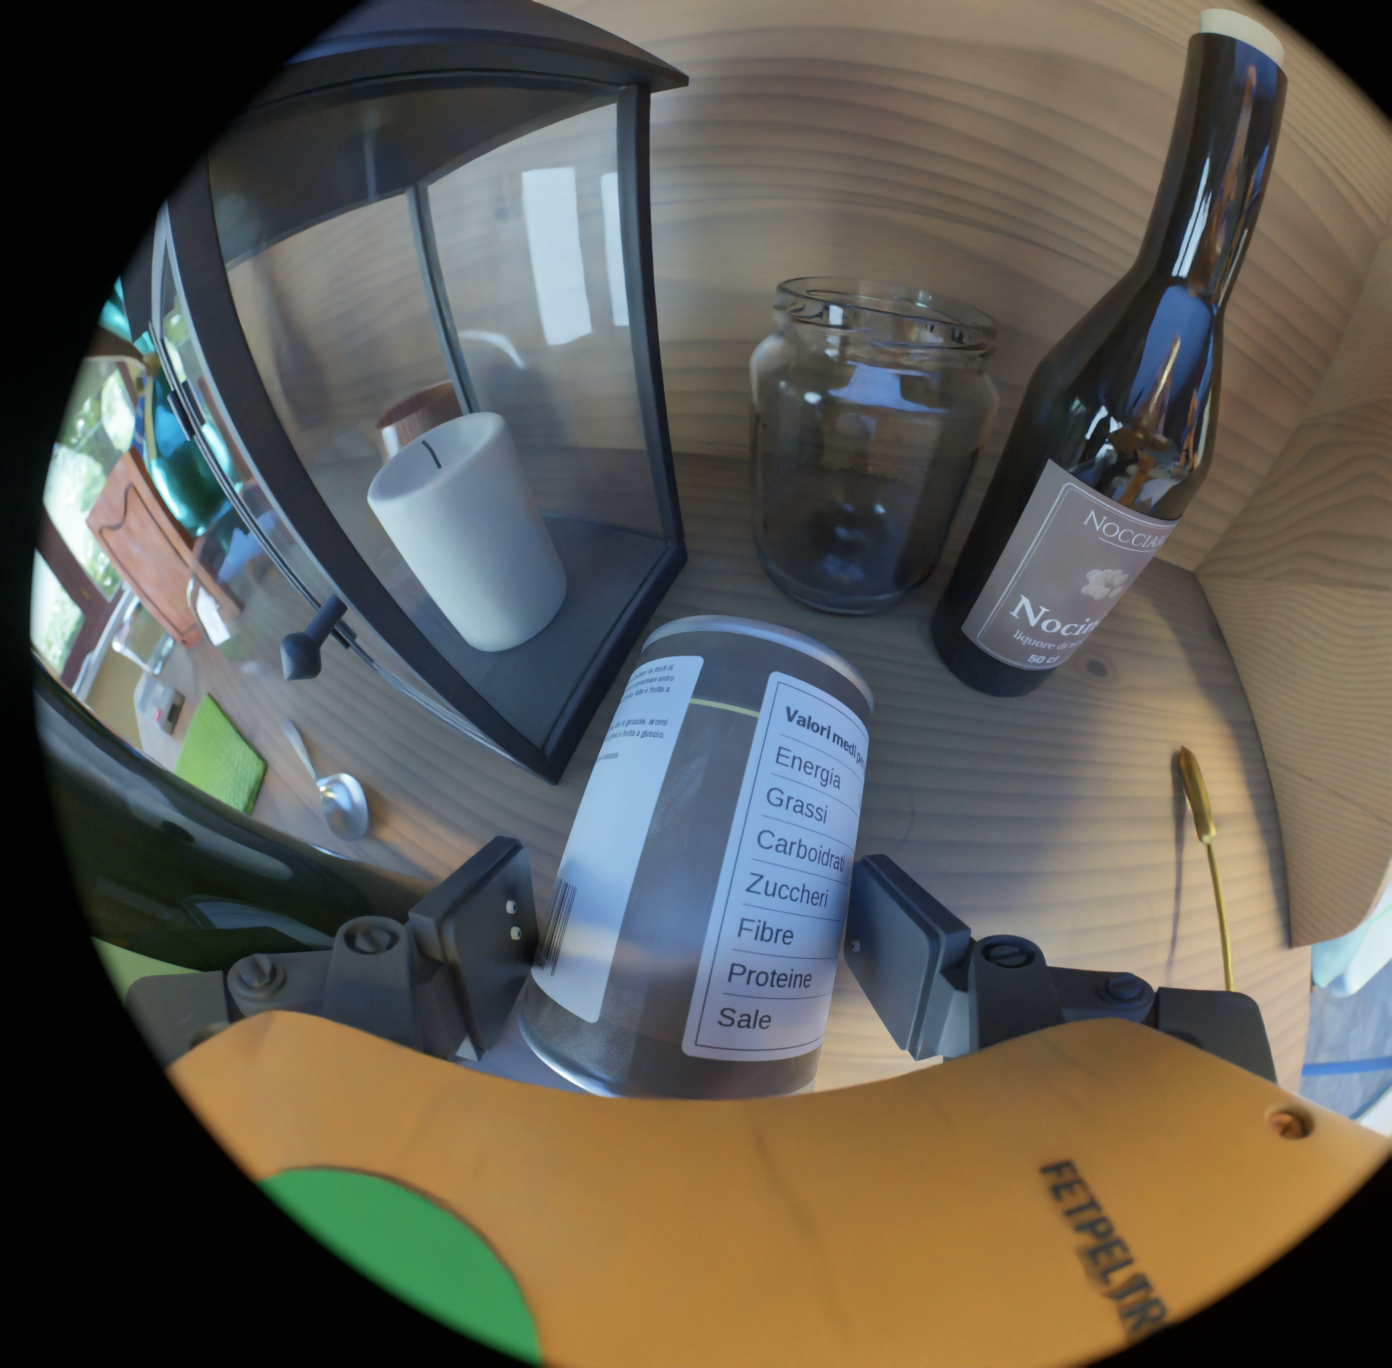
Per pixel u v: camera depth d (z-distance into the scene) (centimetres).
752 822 7.9
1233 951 10.5
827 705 10.2
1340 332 7.7
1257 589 19.3
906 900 7.1
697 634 10.4
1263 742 17.1
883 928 7.4
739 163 12.5
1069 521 10.9
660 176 13.0
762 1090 5.2
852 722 10.7
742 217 15.1
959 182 12.0
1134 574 11.7
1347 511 11.1
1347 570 11.4
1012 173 10.9
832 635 19.8
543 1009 5.4
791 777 8.8
